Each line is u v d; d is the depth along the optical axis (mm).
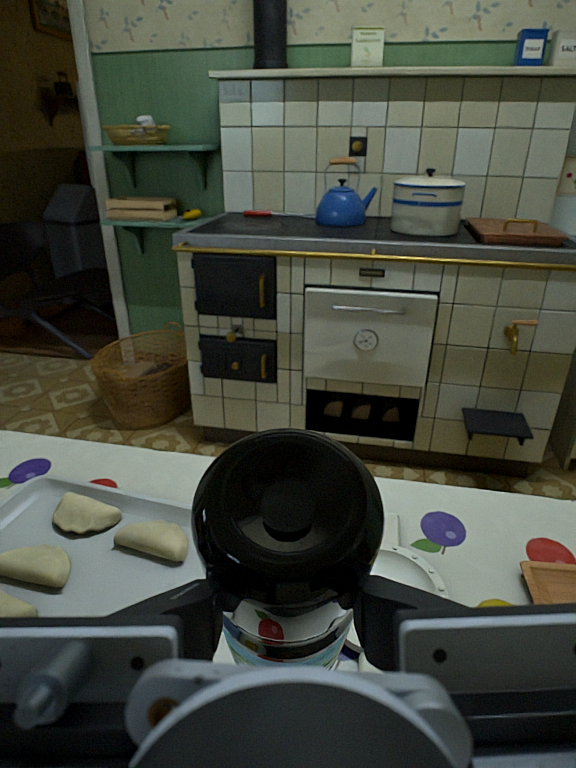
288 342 1658
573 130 1760
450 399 1635
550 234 1436
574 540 473
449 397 1632
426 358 1551
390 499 529
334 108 1773
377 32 1645
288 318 1618
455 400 1633
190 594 149
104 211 2247
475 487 1713
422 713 73
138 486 547
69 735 85
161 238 2270
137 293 2424
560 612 100
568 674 94
